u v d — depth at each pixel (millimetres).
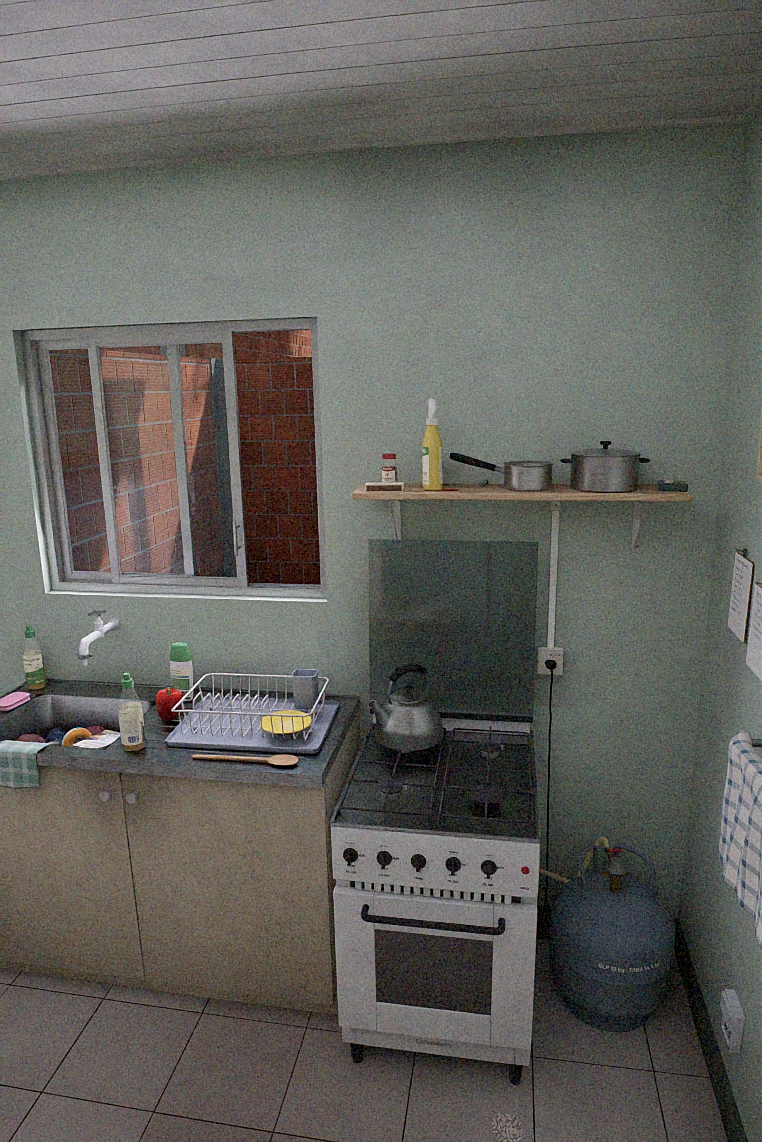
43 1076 2019
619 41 1426
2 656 2623
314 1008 2224
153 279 2209
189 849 2093
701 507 2090
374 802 1904
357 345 2151
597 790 2348
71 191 2188
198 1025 2186
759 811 1444
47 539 2525
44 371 2419
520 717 2230
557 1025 2159
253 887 2085
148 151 2031
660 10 1306
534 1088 1962
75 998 2289
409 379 2148
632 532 2136
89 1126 1876
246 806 2025
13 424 2401
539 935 2510
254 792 2009
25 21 1296
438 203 2021
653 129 1889
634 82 1623
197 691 2484
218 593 2460
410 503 2234
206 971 2189
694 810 2248
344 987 1932
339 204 2067
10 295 2299
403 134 1945
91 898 2199
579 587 2205
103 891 2184
